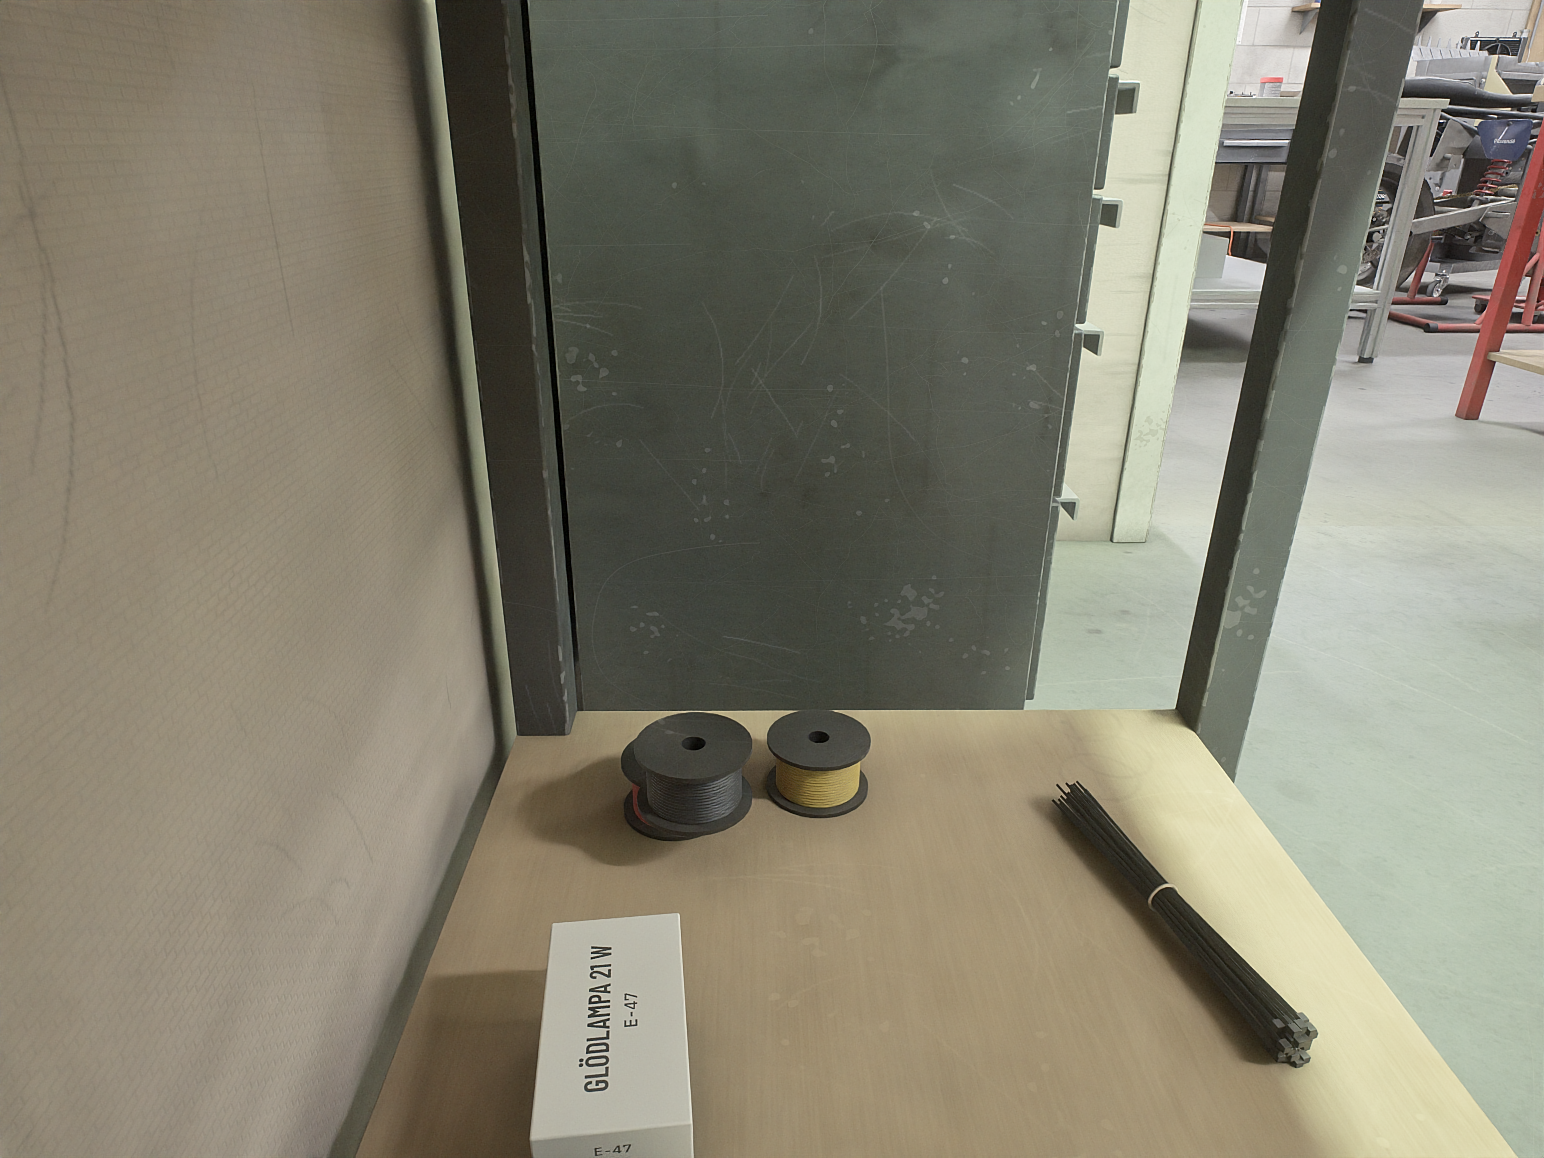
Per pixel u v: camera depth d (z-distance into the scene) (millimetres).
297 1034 414
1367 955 879
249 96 374
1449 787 1111
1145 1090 459
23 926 257
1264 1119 445
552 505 664
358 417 480
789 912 563
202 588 342
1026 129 763
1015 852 612
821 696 967
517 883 583
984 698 971
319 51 436
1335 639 1441
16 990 254
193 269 336
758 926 553
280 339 399
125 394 299
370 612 495
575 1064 388
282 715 401
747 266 801
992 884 585
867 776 684
